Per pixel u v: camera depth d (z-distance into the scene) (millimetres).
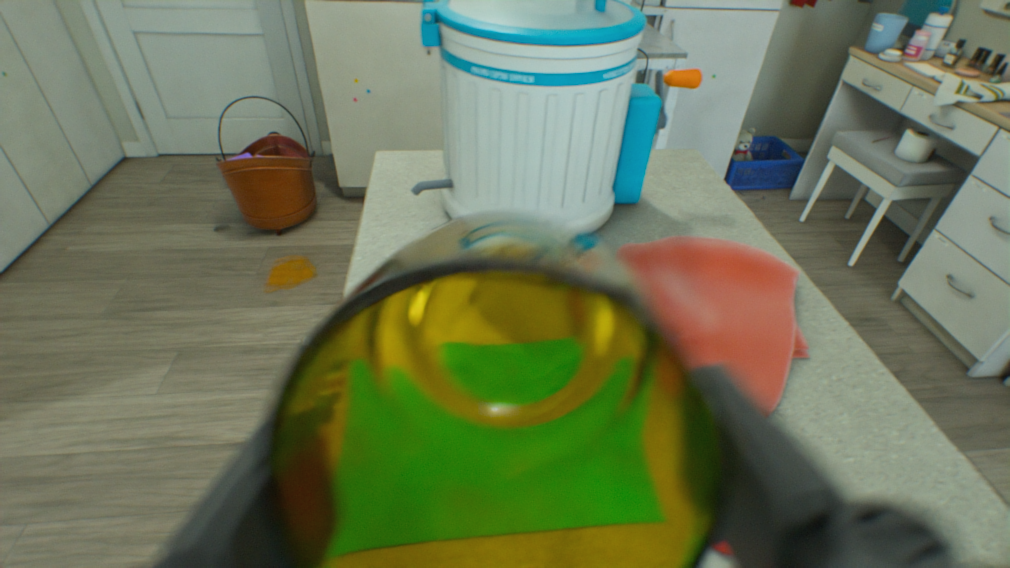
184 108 2674
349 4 1973
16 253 2052
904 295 2072
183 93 2627
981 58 2020
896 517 70
